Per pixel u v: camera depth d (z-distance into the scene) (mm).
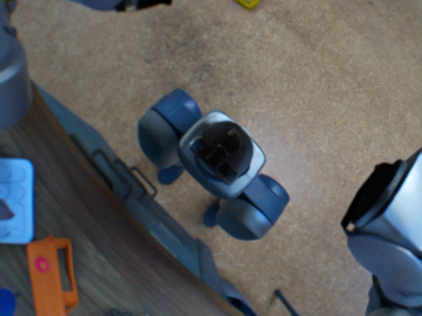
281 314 1097
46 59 836
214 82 1199
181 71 1136
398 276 187
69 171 239
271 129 1281
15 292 167
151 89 1058
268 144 1259
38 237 203
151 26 1100
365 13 1700
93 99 925
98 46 966
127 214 278
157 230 548
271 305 1089
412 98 1719
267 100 1301
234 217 505
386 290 255
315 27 1511
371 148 1507
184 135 436
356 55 1596
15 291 172
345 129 1460
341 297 1242
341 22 1599
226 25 1277
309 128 1370
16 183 197
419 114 1718
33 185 213
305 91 1402
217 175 391
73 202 234
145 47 1073
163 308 255
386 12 1786
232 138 392
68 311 179
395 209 169
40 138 227
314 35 1497
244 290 1055
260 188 519
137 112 1011
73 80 890
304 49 1450
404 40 1801
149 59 1074
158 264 267
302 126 1356
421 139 1682
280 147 1283
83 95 905
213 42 1231
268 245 1154
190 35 1184
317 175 1336
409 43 1816
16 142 209
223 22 1273
